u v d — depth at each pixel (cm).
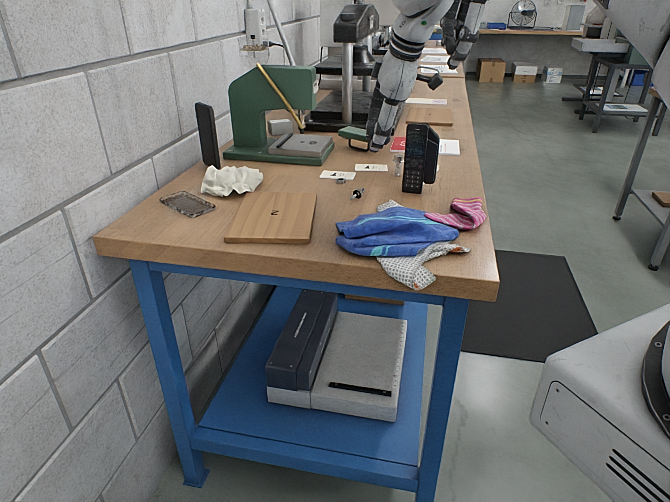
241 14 159.9
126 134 106.5
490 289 81.2
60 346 93.3
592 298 221.4
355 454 123.5
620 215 294.5
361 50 167.3
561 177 362.2
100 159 98.9
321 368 141.4
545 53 742.8
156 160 119.2
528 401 166.3
